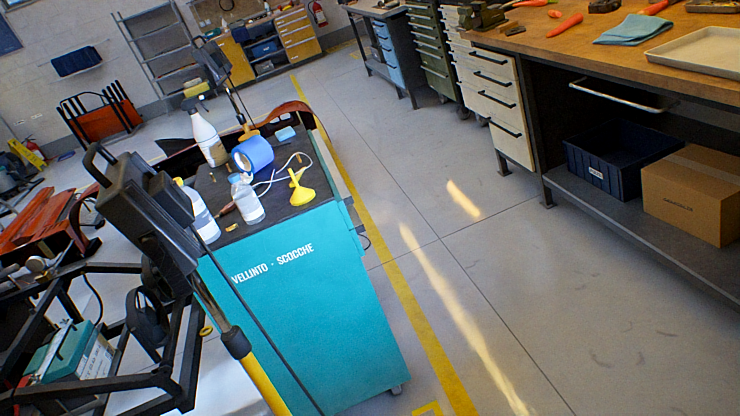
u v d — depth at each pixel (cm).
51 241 394.1
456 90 368.4
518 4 247.6
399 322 212.9
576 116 237.5
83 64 784.3
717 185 162.1
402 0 431.2
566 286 199.3
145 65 819.9
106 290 332.8
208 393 213.5
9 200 664.9
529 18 230.9
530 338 182.7
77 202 343.6
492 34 227.6
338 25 872.6
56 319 320.0
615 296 186.8
